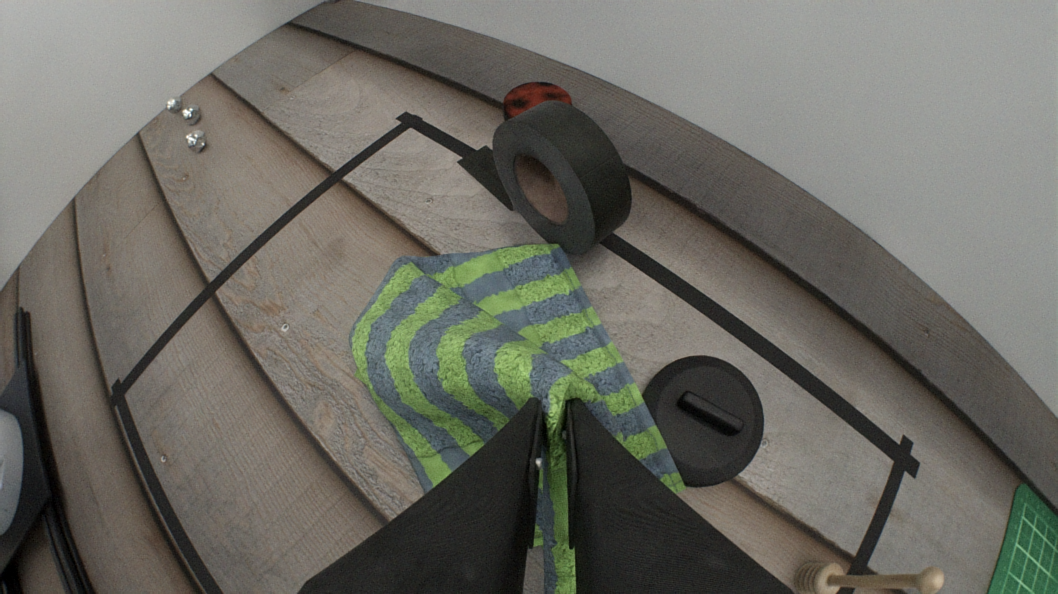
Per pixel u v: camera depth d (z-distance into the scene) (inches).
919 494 7.67
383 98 15.93
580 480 3.23
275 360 10.53
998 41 4.79
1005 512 6.59
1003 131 6.00
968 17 5.10
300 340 10.81
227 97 17.73
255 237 12.70
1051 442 7.16
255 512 8.47
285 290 11.62
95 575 6.73
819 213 12.40
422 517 2.41
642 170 13.33
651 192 12.86
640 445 8.81
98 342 10.86
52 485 7.72
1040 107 4.69
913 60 7.12
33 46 9.20
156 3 14.09
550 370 5.52
